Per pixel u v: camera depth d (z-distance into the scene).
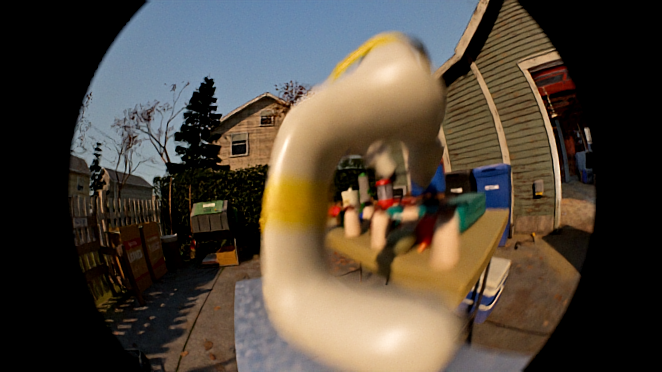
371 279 1.425
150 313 0.469
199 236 1.872
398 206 0.620
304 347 0.089
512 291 0.495
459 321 0.561
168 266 1.469
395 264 0.307
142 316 0.365
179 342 0.384
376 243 0.419
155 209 1.795
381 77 0.096
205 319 0.739
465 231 0.366
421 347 0.052
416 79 0.085
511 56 0.677
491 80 1.186
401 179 3.380
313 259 0.145
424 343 0.053
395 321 0.071
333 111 0.124
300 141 0.148
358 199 1.275
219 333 0.640
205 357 0.376
